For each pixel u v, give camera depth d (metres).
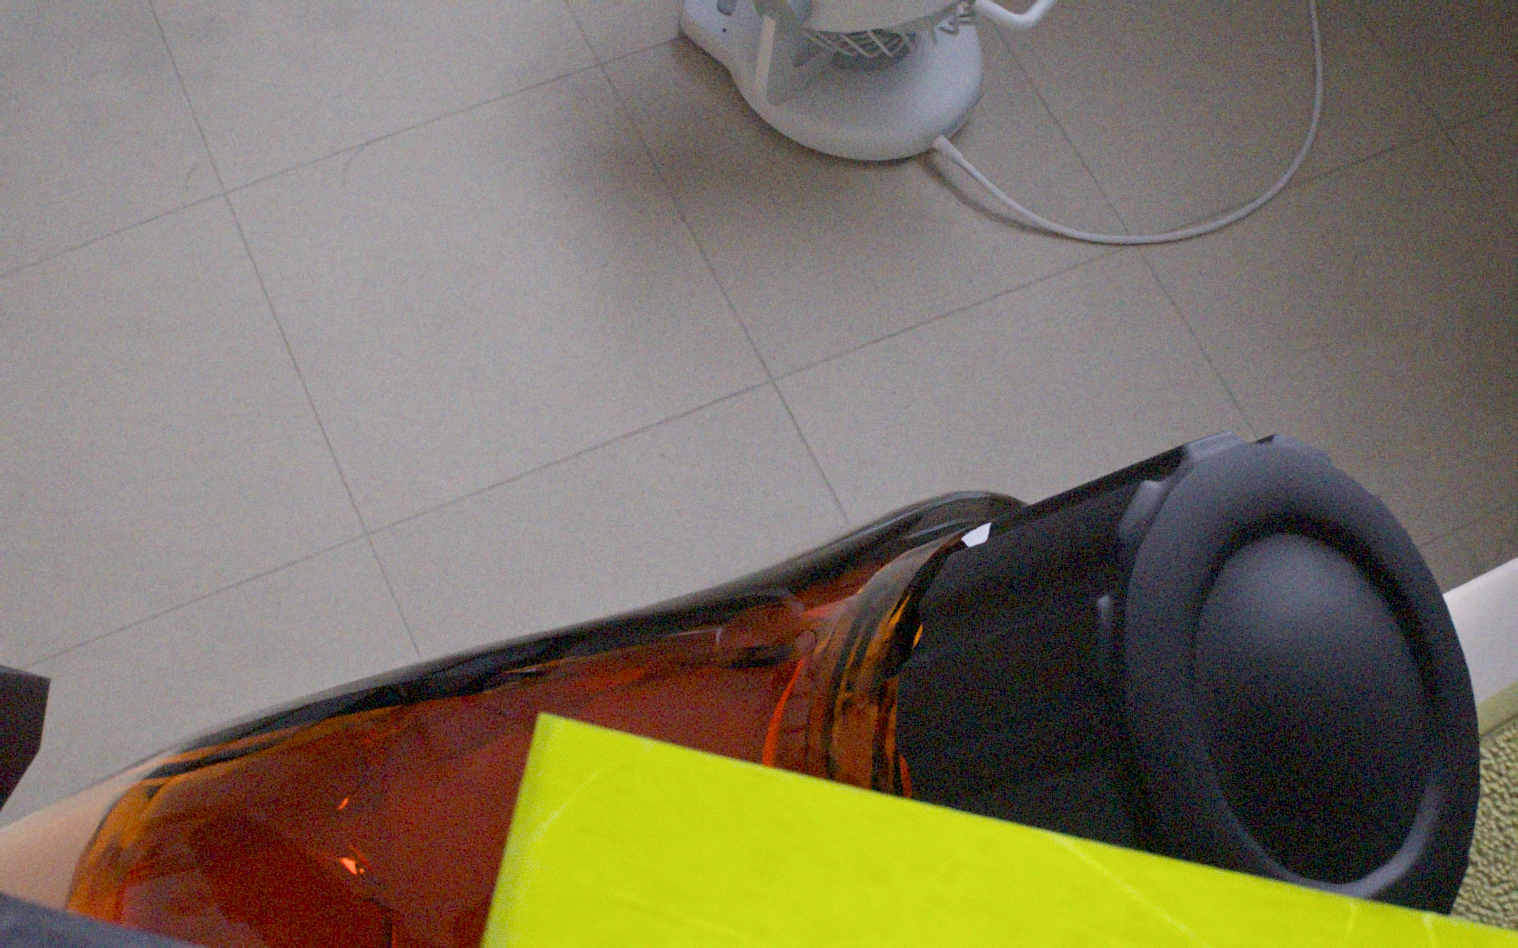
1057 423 1.540
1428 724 0.120
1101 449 1.534
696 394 1.527
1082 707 0.107
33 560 1.426
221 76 1.622
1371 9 1.752
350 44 1.645
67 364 1.497
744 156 1.624
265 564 1.440
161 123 1.598
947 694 0.115
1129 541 0.110
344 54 1.640
